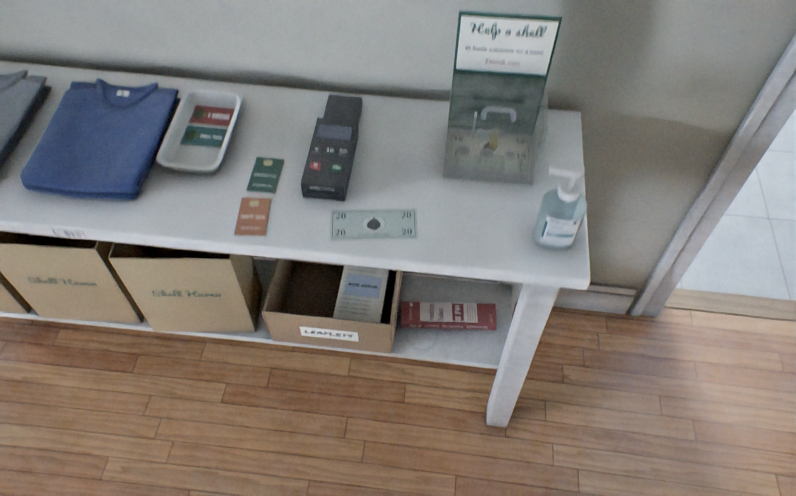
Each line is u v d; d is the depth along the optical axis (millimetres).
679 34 1231
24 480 1736
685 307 2007
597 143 1472
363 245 1177
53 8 1366
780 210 2220
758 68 1270
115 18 1365
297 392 1861
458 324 1672
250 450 1770
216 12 1319
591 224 1700
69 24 1394
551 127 1342
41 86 1370
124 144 1278
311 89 1447
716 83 1308
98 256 1465
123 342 1957
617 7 1202
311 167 1228
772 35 1212
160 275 1480
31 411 1841
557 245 1153
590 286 1910
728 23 1202
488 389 1862
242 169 1283
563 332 1963
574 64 1310
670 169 1509
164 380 1887
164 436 1795
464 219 1209
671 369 1896
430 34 1294
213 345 1947
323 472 1735
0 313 1737
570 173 1032
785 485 1717
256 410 1833
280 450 1769
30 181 1220
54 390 1874
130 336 1967
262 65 1412
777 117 1343
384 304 1646
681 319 1988
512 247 1172
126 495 1710
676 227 1669
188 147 1311
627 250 1769
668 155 1476
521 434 1789
